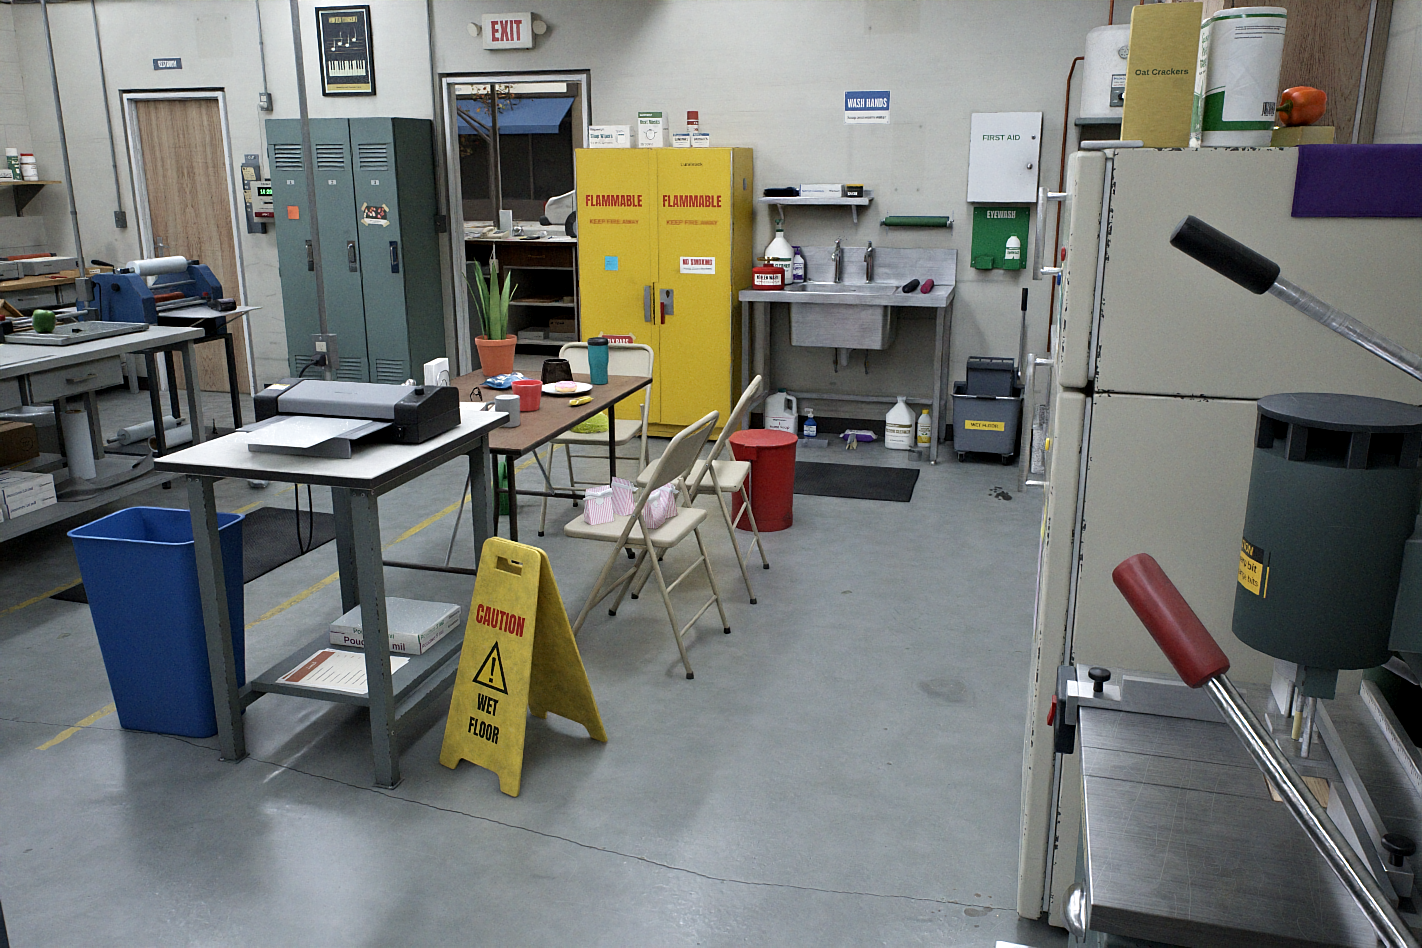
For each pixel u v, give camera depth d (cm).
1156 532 208.9
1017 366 634.0
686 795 290.2
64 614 407.6
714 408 641.1
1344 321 102.9
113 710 336.0
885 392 658.5
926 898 249.5
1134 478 207.6
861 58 616.1
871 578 440.2
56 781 297.7
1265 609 117.2
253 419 714.8
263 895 251.2
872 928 239.8
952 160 616.2
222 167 751.5
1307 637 114.5
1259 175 189.6
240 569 323.4
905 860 263.0
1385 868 104.4
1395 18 234.8
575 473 589.2
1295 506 112.7
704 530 497.9
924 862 262.2
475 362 771.4
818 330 604.2
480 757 296.7
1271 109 191.3
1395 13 235.0
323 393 305.5
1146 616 71.7
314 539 485.8
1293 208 188.9
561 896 250.5
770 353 668.1
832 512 522.7
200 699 315.3
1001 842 269.8
